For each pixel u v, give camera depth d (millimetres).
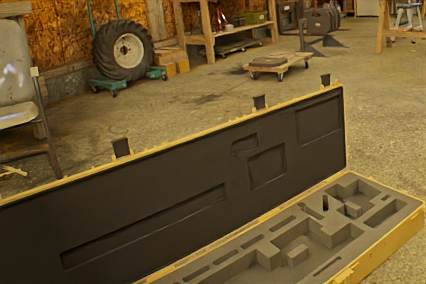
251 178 1487
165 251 1260
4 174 2119
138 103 3441
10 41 2219
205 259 1320
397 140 2403
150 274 1222
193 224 1324
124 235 1163
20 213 941
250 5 6075
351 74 3968
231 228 1441
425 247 1472
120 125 2930
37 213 968
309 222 1537
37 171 2212
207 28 4692
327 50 5236
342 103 1777
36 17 3495
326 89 1683
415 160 2145
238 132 1402
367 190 1753
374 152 2265
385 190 1679
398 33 4758
